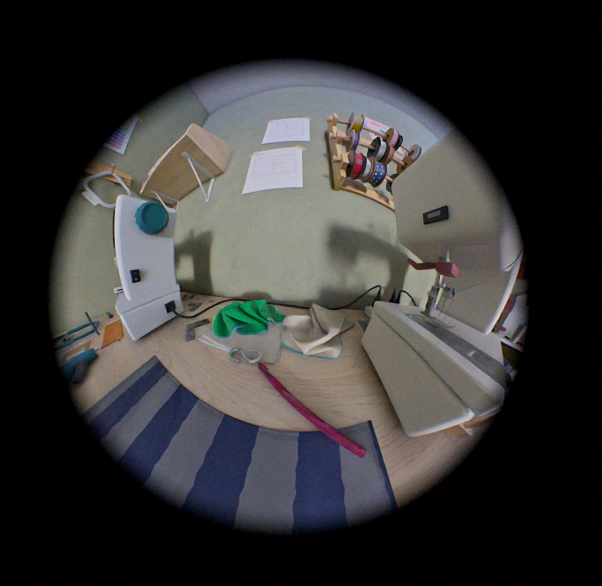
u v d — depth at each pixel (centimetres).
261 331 17.5
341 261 27.6
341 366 10.9
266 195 22.2
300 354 13.7
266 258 29.8
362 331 18.4
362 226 22.4
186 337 11.5
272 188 20.9
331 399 6.6
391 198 14.3
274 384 8.1
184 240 29.0
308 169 16.5
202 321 17.3
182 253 31.4
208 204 23.0
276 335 17.5
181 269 34.4
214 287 35.1
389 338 7.6
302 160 14.7
